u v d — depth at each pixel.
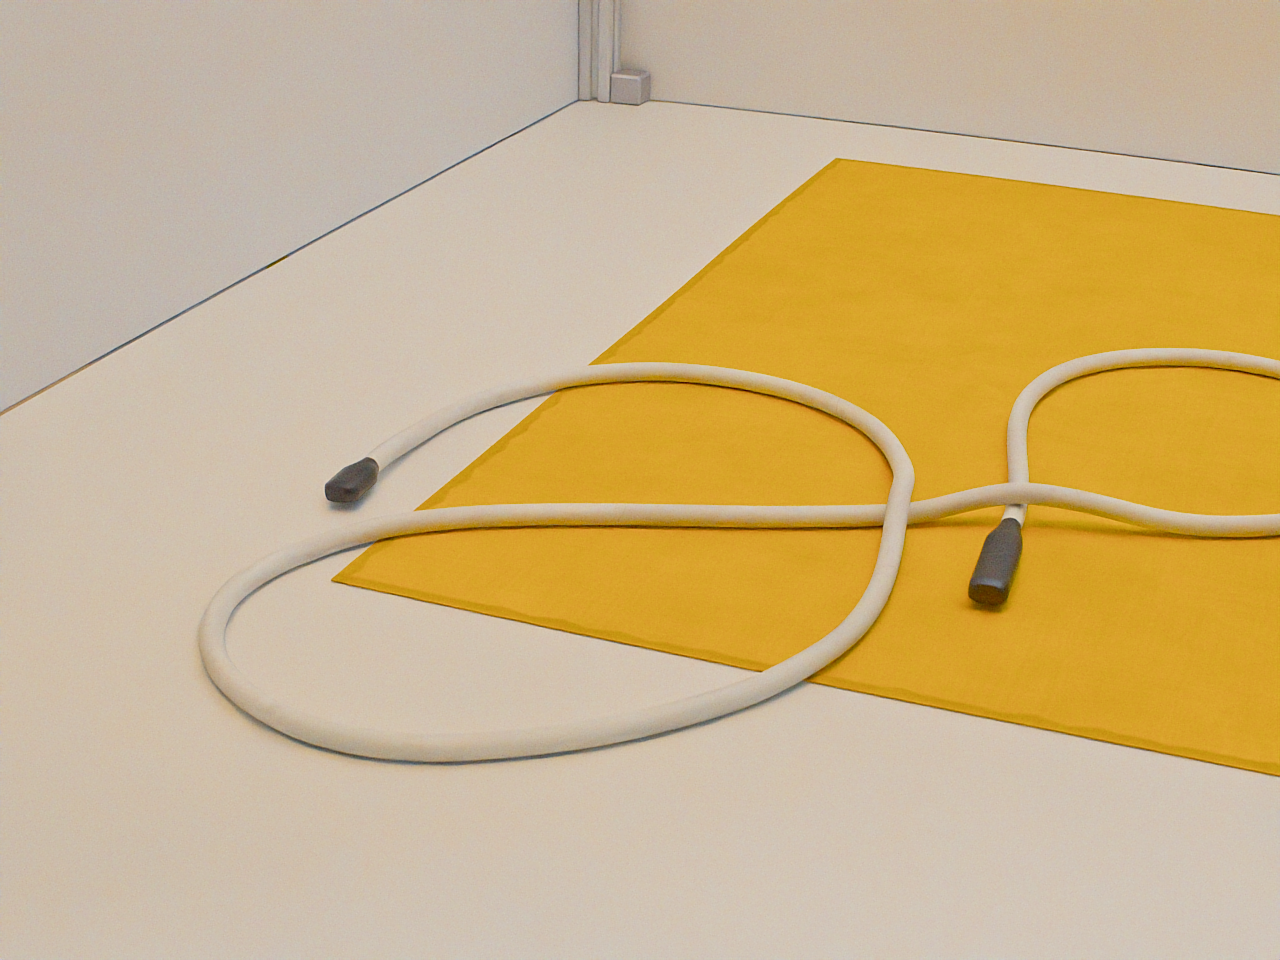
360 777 0.500
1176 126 1.065
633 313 0.825
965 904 0.454
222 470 0.673
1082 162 1.065
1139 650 0.564
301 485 0.663
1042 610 0.586
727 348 0.786
